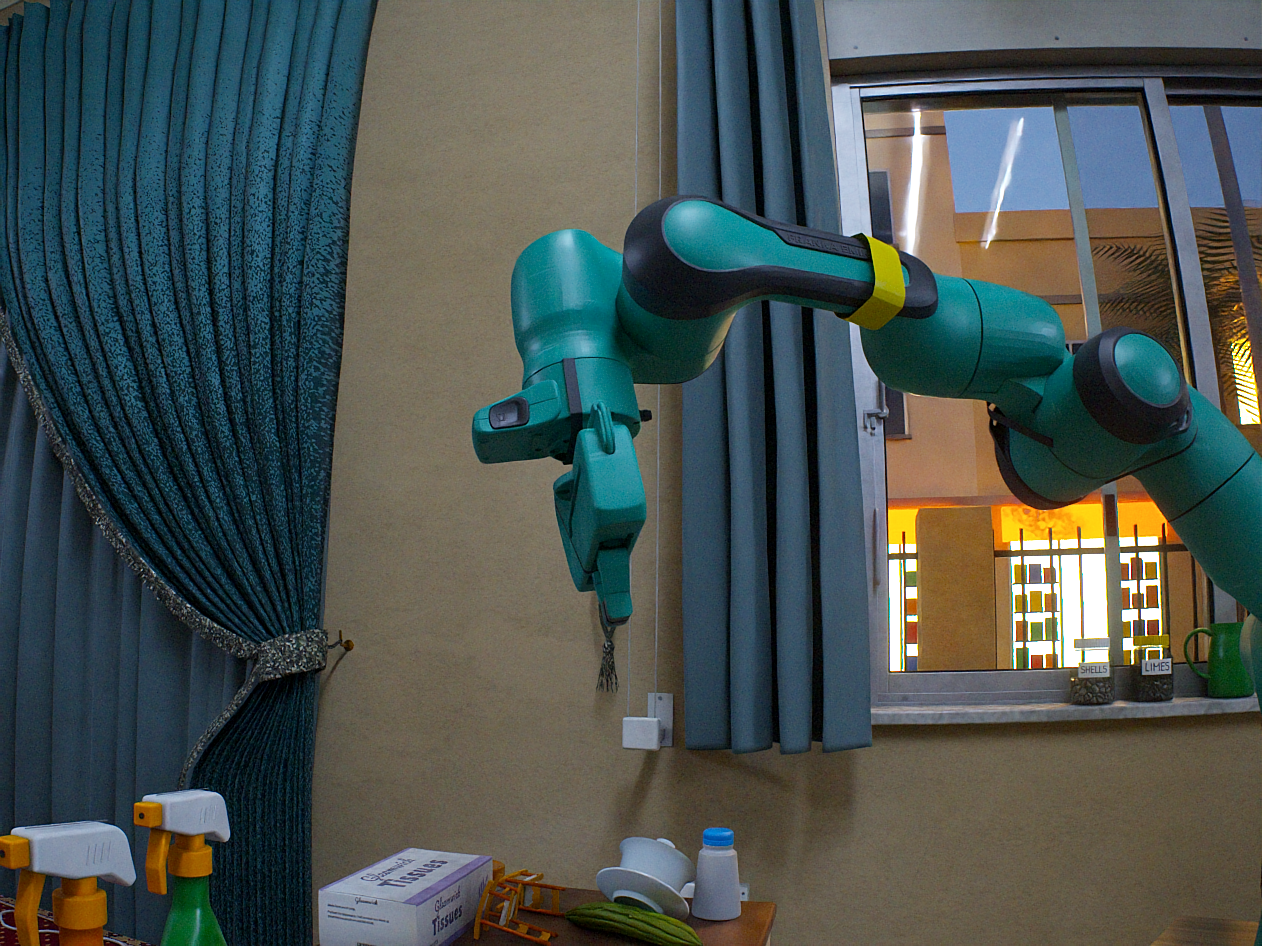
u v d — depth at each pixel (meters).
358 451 1.857
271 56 1.823
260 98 1.800
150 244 1.836
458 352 1.837
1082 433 0.723
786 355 1.442
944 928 1.412
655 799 1.580
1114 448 0.714
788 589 1.374
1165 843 1.340
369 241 1.946
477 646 1.716
